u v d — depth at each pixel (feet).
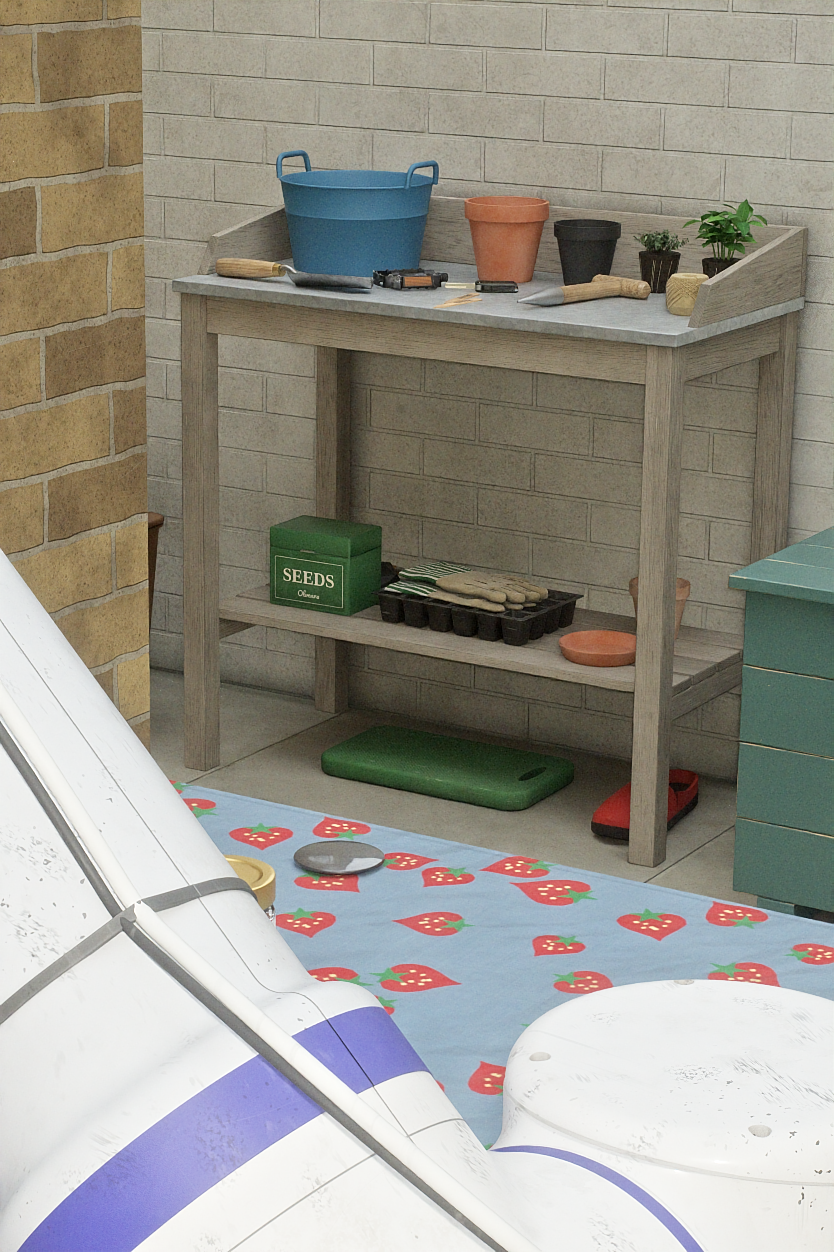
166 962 2.993
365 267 15.392
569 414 15.898
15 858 3.091
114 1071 3.009
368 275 15.412
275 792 15.564
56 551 9.683
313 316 14.872
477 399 16.193
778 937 6.635
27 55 9.167
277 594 15.853
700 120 15.088
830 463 15.125
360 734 16.218
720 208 15.138
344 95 16.218
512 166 15.745
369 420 16.614
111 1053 3.016
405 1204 2.948
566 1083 3.325
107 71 9.532
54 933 3.061
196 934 3.098
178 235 17.046
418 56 15.907
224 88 16.640
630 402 15.678
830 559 13.591
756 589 13.217
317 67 16.272
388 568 16.155
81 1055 3.021
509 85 15.644
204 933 3.105
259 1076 2.972
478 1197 3.014
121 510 9.965
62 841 3.106
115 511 9.935
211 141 16.771
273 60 16.419
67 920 3.066
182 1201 2.919
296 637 17.239
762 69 14.840
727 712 15.783
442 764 15.706
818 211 14.847
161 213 17.077
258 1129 2.943
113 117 9.596
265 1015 2.909
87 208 9.549
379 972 6.394
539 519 16.151
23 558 9.535
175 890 3.109
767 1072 3.363
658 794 14.395
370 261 15.382
